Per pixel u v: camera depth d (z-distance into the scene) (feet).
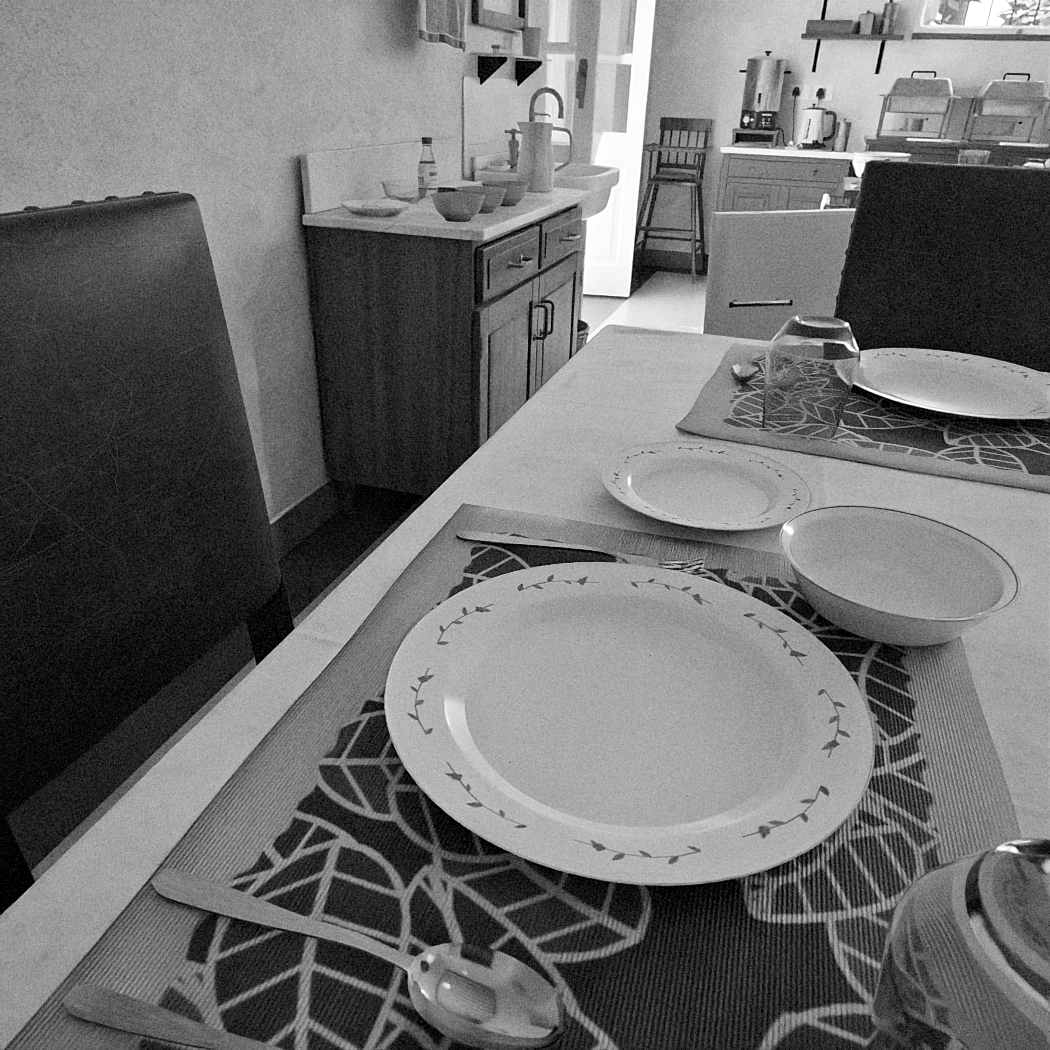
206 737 1.458
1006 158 14.565
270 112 5.790
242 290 5.843
